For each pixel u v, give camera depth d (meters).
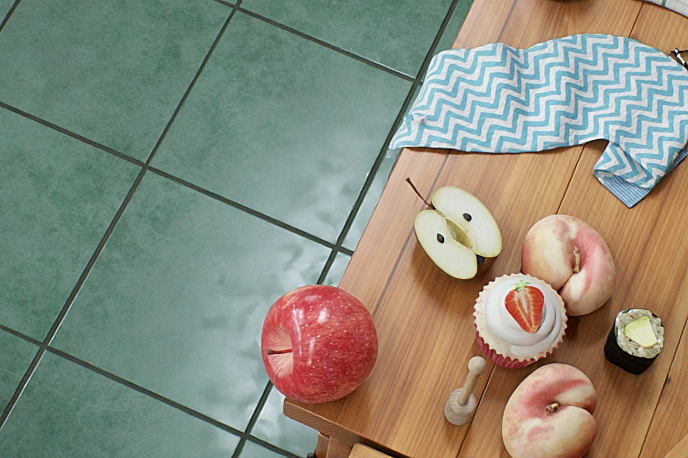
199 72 2.164
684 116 1.125
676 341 1.056
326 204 2.083
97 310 1.986
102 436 1.910
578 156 1.117
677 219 1.100
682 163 1.121
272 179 2.094
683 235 1.094
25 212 2.042
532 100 1.132
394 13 2.234
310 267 2.038
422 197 1.052
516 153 1.114
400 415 1.015
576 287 1.028
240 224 2.058
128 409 1.928
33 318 1.974
